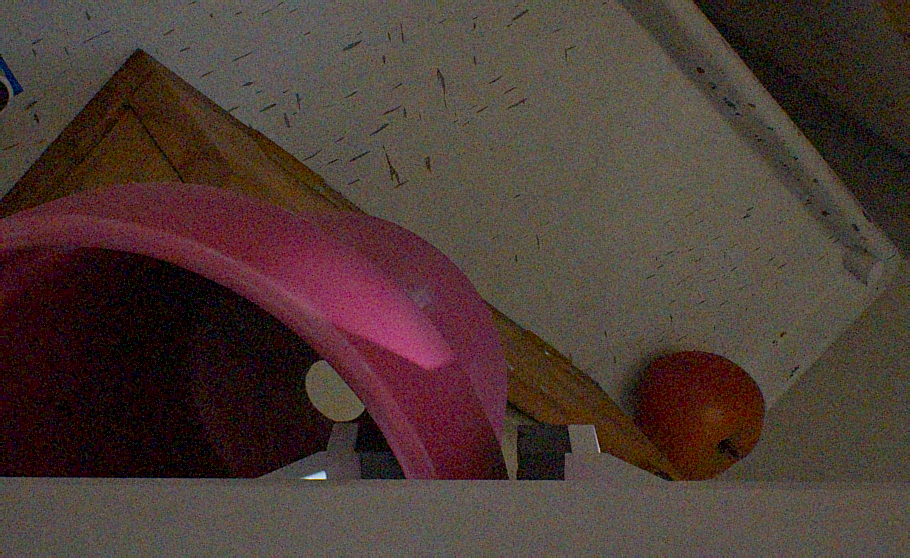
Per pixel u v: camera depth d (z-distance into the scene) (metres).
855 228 0.722
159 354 0.360
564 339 0.684
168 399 0.366
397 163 0.556
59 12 0.442
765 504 0.199
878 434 0.839
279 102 0.508
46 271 0.282
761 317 0.766
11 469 0.317
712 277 0.718
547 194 0.614
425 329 0.255
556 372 0.618
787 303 0.771
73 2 0.442
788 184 0.704
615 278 0.676
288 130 0.518
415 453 0.230
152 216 0.240
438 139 0.560
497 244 0.616
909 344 0.850
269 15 0.483
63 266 0.282
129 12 0.455
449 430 0.242
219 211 0.249
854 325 0.875
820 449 0.856
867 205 0.903
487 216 0.602
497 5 0.534
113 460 0.347
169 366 0.365
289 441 0.370
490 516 0.195
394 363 0.237
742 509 0.198
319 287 0.238
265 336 0.364
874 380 0.854
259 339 0.364
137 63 0.459
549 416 0.530
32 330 0.304
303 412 0.366
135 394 0.355
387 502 0.200
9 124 0.456
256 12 0.480
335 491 0.203
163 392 0.364
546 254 0.638
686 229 0.682
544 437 0.250
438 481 0.209
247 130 0.496
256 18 0.481
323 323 0.230
